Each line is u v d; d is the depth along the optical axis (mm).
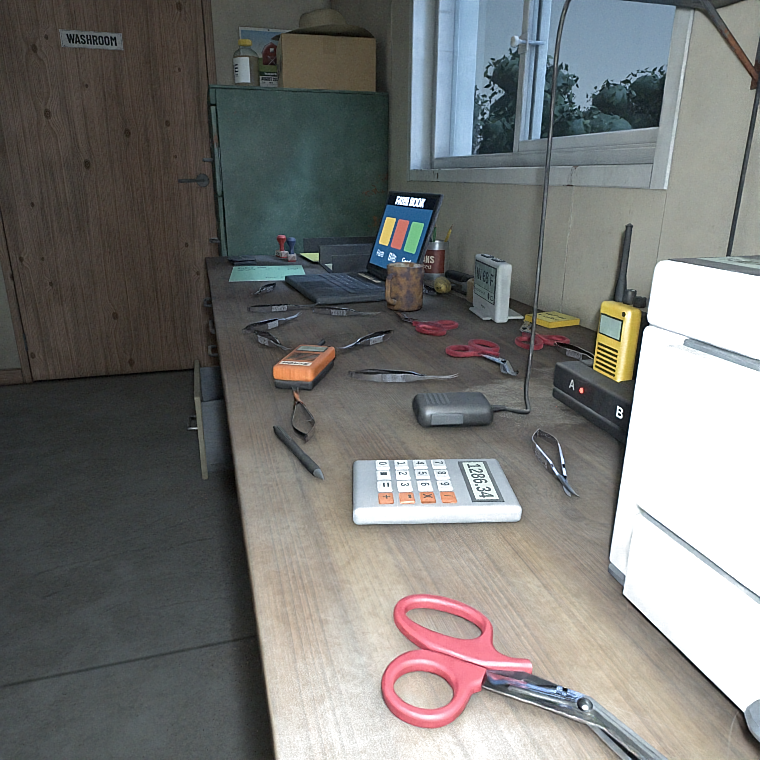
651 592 376
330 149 2214
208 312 3251
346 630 391
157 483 2109
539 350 1020
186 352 3283
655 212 980
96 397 2915
